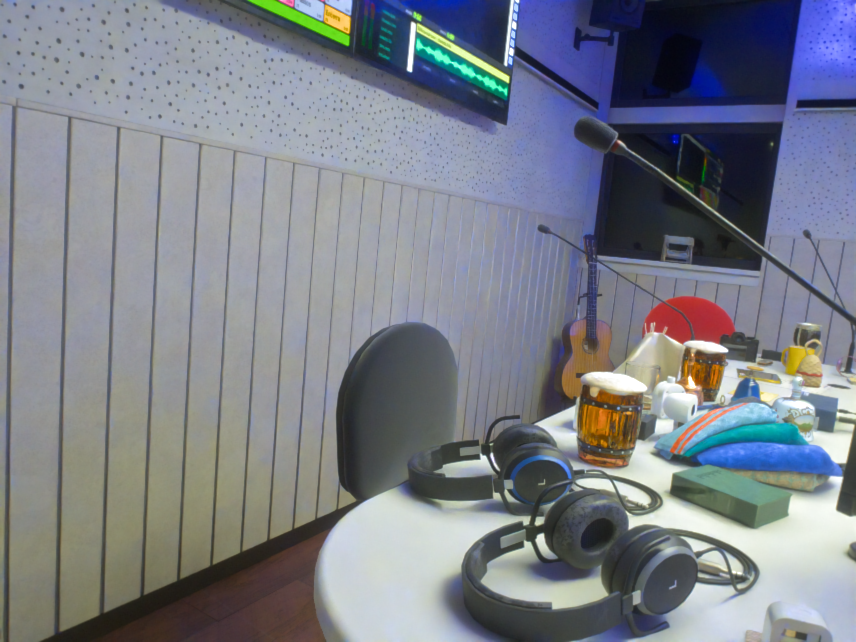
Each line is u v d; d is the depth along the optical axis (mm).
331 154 2165
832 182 3453
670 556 608
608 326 3871
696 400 1259
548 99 3496
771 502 902
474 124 2897
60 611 1598
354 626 582
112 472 1662
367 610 608
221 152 1797
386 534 767
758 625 645
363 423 1299
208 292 1830
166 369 1752
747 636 620
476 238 3060
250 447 2051
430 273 2773
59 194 1451
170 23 1615
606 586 627
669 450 1149
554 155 3668
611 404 1058
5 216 1366
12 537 1475
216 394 1907
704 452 1116
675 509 929
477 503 884
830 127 3444
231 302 1903
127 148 1568
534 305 3737
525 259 3544
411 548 738
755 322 3686
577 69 3761
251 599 1946
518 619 572
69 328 1515
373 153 2345
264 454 2107
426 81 2405
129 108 1560
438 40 2430
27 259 1415
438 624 597
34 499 1504
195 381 1838
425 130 2592
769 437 1094
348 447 1293
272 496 2168
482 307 3211
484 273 3176
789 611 574
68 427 1548
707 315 3316
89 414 1587
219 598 1935
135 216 1612
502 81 2878
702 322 3319
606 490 943
